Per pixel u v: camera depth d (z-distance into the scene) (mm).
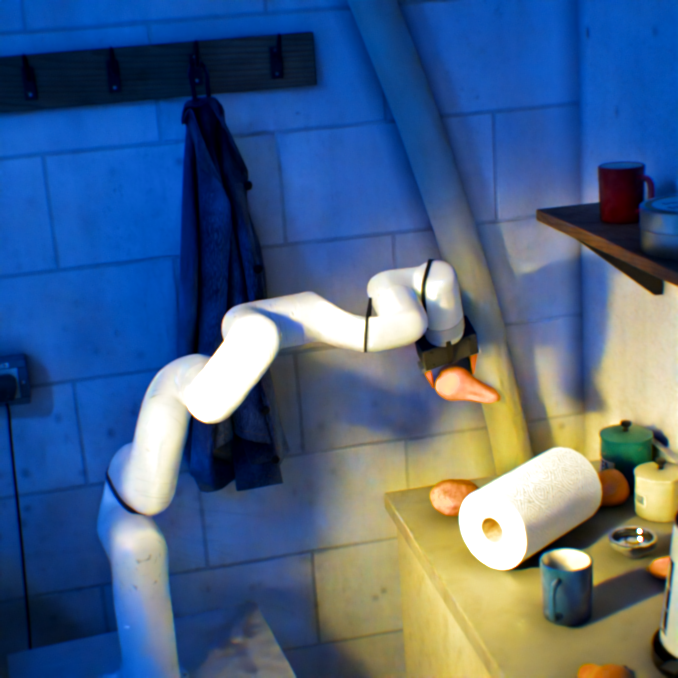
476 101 2519
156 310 2484
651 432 2330
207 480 2423
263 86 2399
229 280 2358
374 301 2106
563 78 2547
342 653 2777
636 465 2304
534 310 2666
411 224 2556
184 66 2357
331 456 2649
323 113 2457
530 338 2680
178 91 2366
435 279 2087
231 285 2359
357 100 2465
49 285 2425
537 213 2304
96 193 2400
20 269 2405
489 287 2539
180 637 2321
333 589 2731
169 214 2441
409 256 2572
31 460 2507
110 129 2375
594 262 2592
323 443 2637
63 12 2302
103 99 2340
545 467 2124
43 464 2515
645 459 2309
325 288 2550
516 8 2488
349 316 2033
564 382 2725
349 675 2795
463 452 2715
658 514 2194
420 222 2559
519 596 1977
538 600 1961
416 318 2048
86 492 2550
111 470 2124
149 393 2045
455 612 1976
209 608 2677
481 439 2716
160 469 2028
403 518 2289
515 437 2628
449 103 2508
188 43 2347
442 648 2179
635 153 2334
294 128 2452
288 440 2618
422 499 2365
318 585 2720
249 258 2350
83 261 2428
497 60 2507
